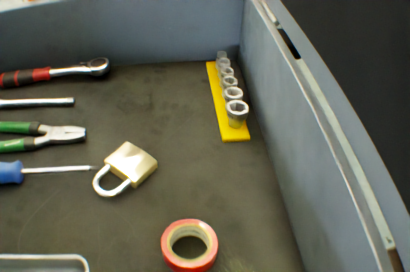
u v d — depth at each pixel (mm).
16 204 372
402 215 203
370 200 1372
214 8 524
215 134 468
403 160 202
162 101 510
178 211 383
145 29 534
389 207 219
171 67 571
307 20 334
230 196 401
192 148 449
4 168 377
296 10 358
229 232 368
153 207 385
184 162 433
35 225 355
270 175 424
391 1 197
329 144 283
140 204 387
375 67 228
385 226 1280
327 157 286
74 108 493
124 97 514
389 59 210
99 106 498
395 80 206
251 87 521
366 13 230
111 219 371
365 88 244
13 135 449
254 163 437
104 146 444
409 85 192
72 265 307
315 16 315
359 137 259
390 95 213
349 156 1545
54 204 377
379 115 228
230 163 435
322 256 298
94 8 492
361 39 242
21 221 356
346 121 279
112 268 330
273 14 435
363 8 233
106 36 531
